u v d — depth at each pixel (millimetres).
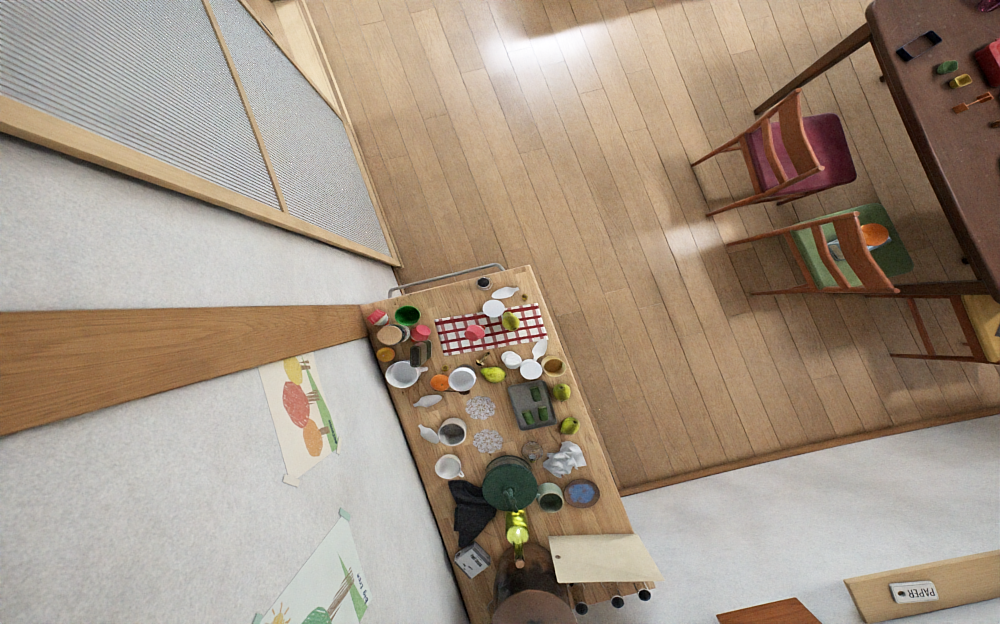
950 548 1420
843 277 1640
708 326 2241
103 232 556
